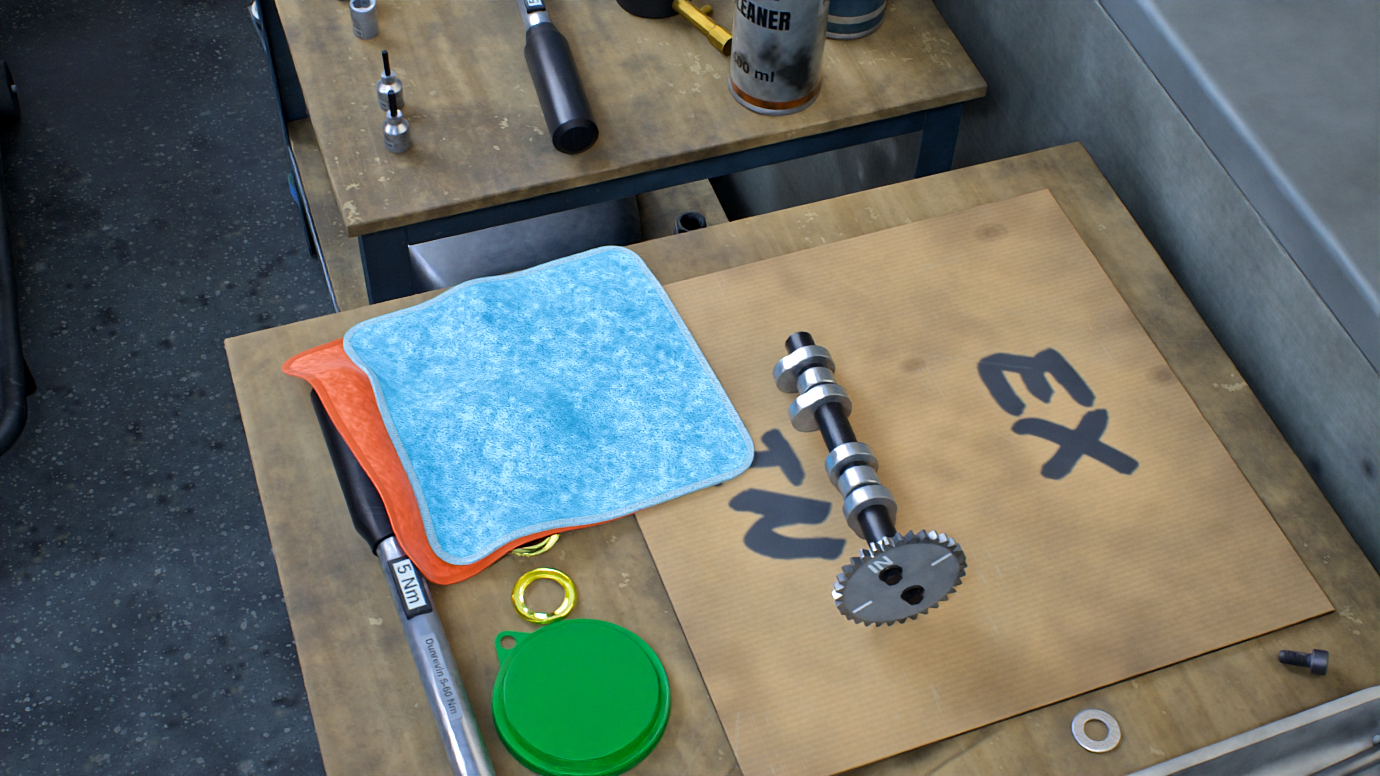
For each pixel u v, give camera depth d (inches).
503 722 34.18
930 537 34.23
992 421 39.19
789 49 45.86
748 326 40.74
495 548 36.36
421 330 40.44
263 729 68.69
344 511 37.43
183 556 73.55
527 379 39.15
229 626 71.52
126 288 82.72
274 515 37.32
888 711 34.62
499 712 34.30
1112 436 39.01
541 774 33.70
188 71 92.21
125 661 70.40
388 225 45.20
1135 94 44.31
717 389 39.45
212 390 79.06
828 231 42.91
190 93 91.16
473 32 49.54
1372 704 34.03
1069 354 40.46
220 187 86.99
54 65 92.24
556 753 33.54
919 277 41.84
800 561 36.75
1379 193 38.65
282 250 84.47
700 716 34.62
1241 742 33.26
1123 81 44.72
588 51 49.16
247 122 89.92
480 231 71.52
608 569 36.69
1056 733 34.59
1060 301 41.47
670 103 47.92
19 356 76.40
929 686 34.99
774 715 34.50
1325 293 38.28
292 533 37.05
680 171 47.86
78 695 69.40
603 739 33.75
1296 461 38.90
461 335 40.16
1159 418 39.36
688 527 37.21
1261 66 41.18
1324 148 39.50
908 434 38.90
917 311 41.16
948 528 37.37
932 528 37.36
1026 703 34.81
